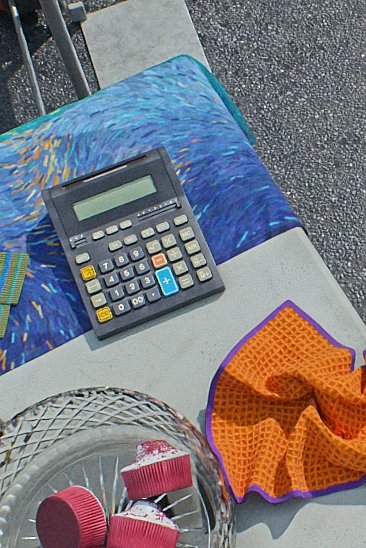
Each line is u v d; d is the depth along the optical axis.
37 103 2.099
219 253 1.168
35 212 1.199
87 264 1.141
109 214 1.163
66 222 1.154
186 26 2.302
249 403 1.077
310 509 1.026
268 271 1.157
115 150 1.239
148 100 1.274
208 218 1.190
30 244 1.178
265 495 1.011
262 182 1.211
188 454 0.995
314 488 1.032
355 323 1.124
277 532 1.016
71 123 1.259
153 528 0.944
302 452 1.030
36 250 1.174
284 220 1.186
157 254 1.148
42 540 0.975
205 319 1.129
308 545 1.009
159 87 1.283
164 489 0.965
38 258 1.169
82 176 1.173
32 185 1.217
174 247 1.152
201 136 1.247
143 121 1.259
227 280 1.152
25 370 1.104
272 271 1.157
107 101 1.274
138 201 1.169
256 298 1.141
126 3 2.338
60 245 1.177
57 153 1.238
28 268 1.163
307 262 1.161
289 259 1.164
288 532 1.016
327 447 1.016
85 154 1.237
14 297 1.141
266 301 1.139
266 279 1.152
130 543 0.938
